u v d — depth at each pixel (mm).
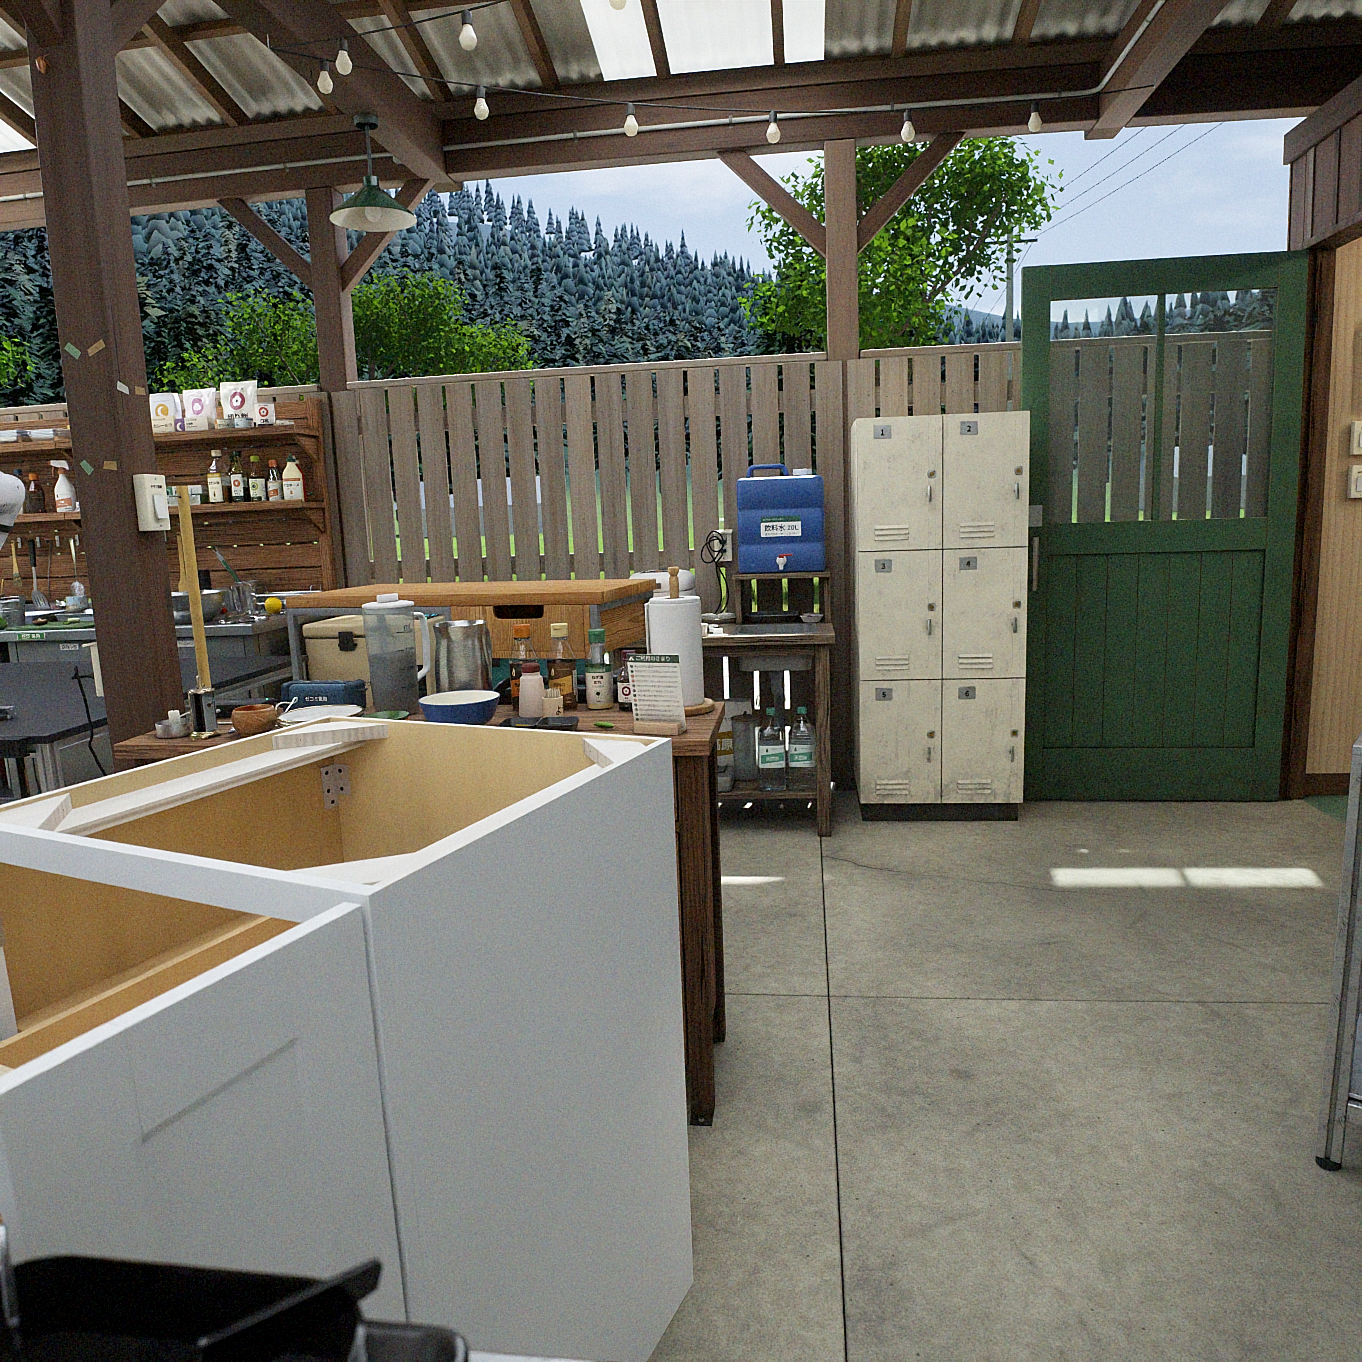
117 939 1288
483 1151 996
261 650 3711
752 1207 1683
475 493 4151
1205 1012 2251
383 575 4265
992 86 3655
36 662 3644
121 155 2037
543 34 3732
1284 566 3607
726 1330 1424
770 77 3745
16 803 1162
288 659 3429
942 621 3570
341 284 4122
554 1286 1133
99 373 2014
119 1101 629
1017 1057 2108
